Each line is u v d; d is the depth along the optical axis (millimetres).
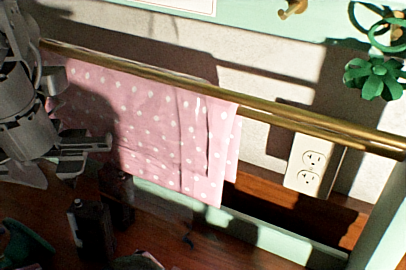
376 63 350
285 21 403
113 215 649
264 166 665
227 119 477
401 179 393
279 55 535
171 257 617
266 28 417
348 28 378
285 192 632
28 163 371
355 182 596
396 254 401
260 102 385
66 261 601
